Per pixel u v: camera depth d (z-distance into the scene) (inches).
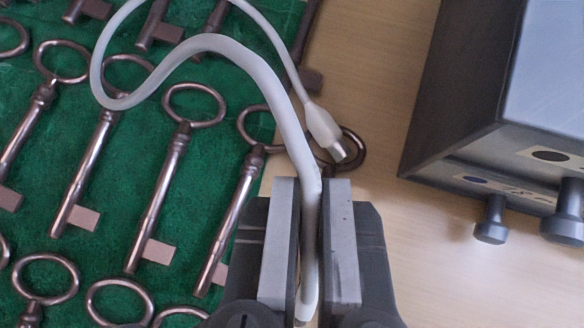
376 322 2.66
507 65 4.98
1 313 8.83
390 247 9.08
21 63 9.79
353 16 10.03
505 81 4.88
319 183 3.82
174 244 9.01
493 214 8.31
